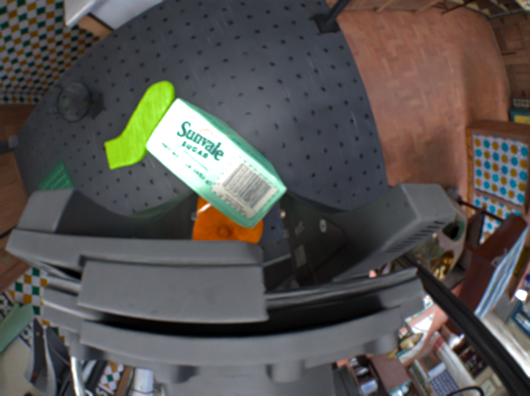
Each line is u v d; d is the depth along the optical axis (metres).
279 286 0.558
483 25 0.806
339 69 0.425
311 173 0.522
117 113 0.423
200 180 0.119
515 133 0.694
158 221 0.075
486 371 1.382
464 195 1.560
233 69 0.417
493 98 1.177
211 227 0.381
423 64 1.121
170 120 0.107
